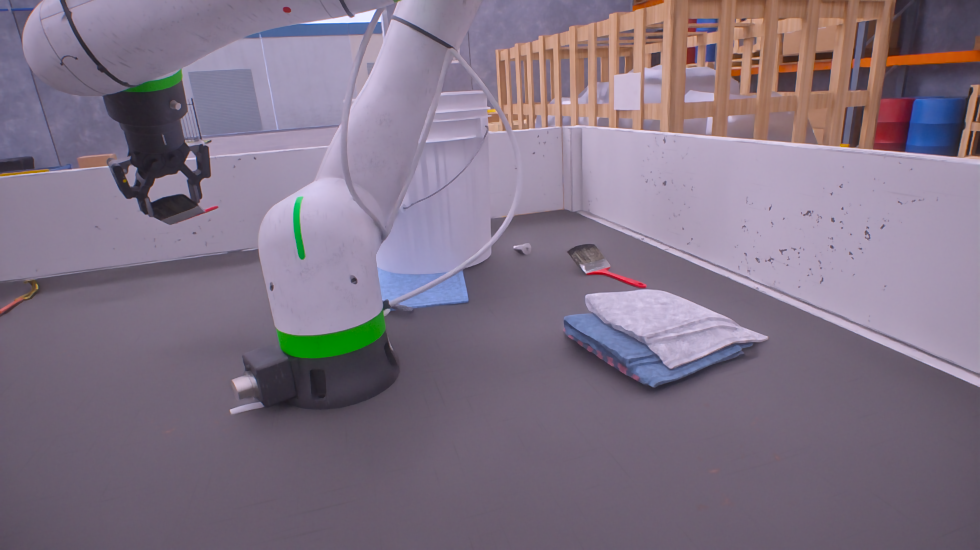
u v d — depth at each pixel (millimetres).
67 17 504
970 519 423
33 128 9132
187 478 533
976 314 609
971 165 590
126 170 762
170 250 1336
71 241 1262
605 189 1438
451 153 1030
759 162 897
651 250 1184
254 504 493
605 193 1442
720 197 1005
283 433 600
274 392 626
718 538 425
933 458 494
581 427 578
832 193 771
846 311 779
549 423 589
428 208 1052
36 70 522
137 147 740
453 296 970
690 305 761
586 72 12495
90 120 9398
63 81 532
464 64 716
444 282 1047
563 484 496
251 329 891
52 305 1071
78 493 519
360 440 579
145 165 772
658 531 436
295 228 578
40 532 470
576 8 11954
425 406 636
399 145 754
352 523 464
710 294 918
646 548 420
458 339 808
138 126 706
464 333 827
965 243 609
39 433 624
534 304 923
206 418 638
